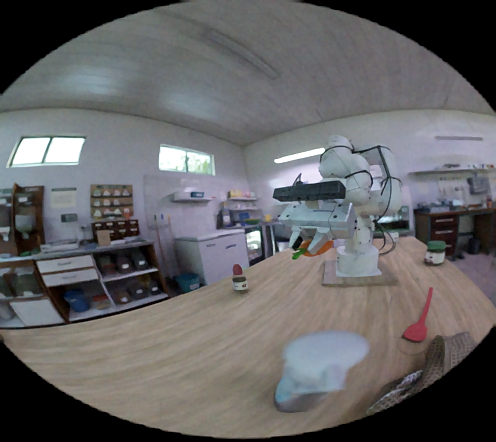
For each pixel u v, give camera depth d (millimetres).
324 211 245
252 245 2829
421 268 251
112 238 1533
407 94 739
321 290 318
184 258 2041
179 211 2323
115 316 210
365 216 362
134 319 215
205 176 2775
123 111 1455
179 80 1102
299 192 244
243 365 111
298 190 247
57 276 644
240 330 204
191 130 2548
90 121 1148
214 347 155
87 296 1088
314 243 229
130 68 595
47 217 928
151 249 1453
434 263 228
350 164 277
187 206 2439
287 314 242
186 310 278
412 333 72
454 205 998
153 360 104
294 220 276
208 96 1588
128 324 192
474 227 736
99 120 1250
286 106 1947
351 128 2076
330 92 1384
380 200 283
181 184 2377
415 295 162
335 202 264
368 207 314
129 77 758
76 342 78
